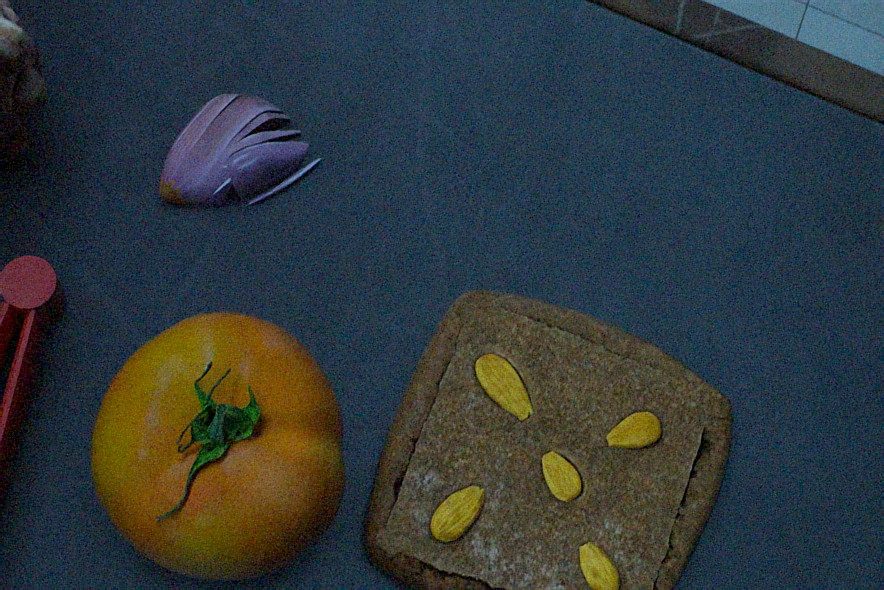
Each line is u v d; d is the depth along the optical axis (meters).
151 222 0.445
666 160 0.478
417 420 0.420
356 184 0.459
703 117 0.486
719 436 0.434
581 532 0.414
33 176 0.445
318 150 0.461
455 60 0.480
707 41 0.497
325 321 0.442
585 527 0.415
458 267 0.455
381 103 0.470
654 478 0.424
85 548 0.409
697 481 0.427
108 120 0.455
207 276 0.442
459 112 0.473
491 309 0.436
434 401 0.424
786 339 0.462
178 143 0.445
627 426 0.424
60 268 0.436
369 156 0.463
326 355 0.439
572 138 0.476
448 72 0.478
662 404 0.432
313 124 0.464
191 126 0.445
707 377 0.454
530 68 0.483
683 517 0.423
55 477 0.415
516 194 0.466
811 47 0.502
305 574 0.415
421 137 0.468
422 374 0.427
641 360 0.437
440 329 0.435
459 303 0.437
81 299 0.434
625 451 0.424
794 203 0.480
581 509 0.417
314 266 0.448
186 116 0.459
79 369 0.426
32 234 0.438
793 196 0.480
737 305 0.464
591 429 0.425
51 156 0.448
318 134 0.463
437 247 0.456
